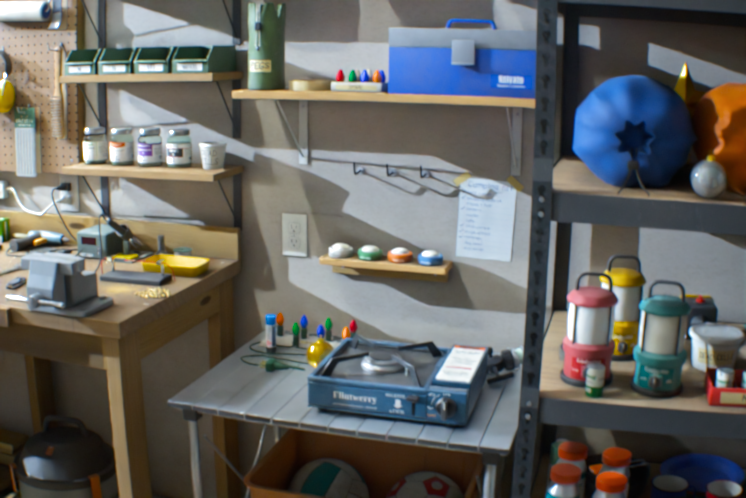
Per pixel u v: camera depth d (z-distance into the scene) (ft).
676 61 6.550
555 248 6.935
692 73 6.530
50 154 8.261
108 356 6.233
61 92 8.020
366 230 7.599
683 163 5.163
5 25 8.157
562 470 5.636
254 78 6.881
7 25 8.149
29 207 8.644
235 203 7.907
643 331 5.259
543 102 4.936
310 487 7.053
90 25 8.029
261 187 7.814
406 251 7.330
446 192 7.324
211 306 7.591
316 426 5.899
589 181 5.508
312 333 7.805
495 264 7.317
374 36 7.244
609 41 6.682
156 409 8.638
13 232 8.583
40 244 8.372
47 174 8.496
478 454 7.229
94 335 6.235
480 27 6.969
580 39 6.748
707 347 5.608
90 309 6.152
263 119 7.683
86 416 8.945
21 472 7.550
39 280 5.990
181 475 8.715
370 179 7.499
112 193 8.299
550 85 4.905
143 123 8.050
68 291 6.159
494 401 6.304
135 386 6.434
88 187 8.371
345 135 7.489
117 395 6.279
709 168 4.829
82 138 8.232
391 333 7.715
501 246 7.269
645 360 5.248
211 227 7.869
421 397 5.843
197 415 6.301
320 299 7.854
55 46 8.018
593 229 7.014
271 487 7.085
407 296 7.604
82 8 7.992
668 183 5.293
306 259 7.819
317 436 7.655
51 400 8.863
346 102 7.429
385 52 7.244
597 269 7.066
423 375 6.178
